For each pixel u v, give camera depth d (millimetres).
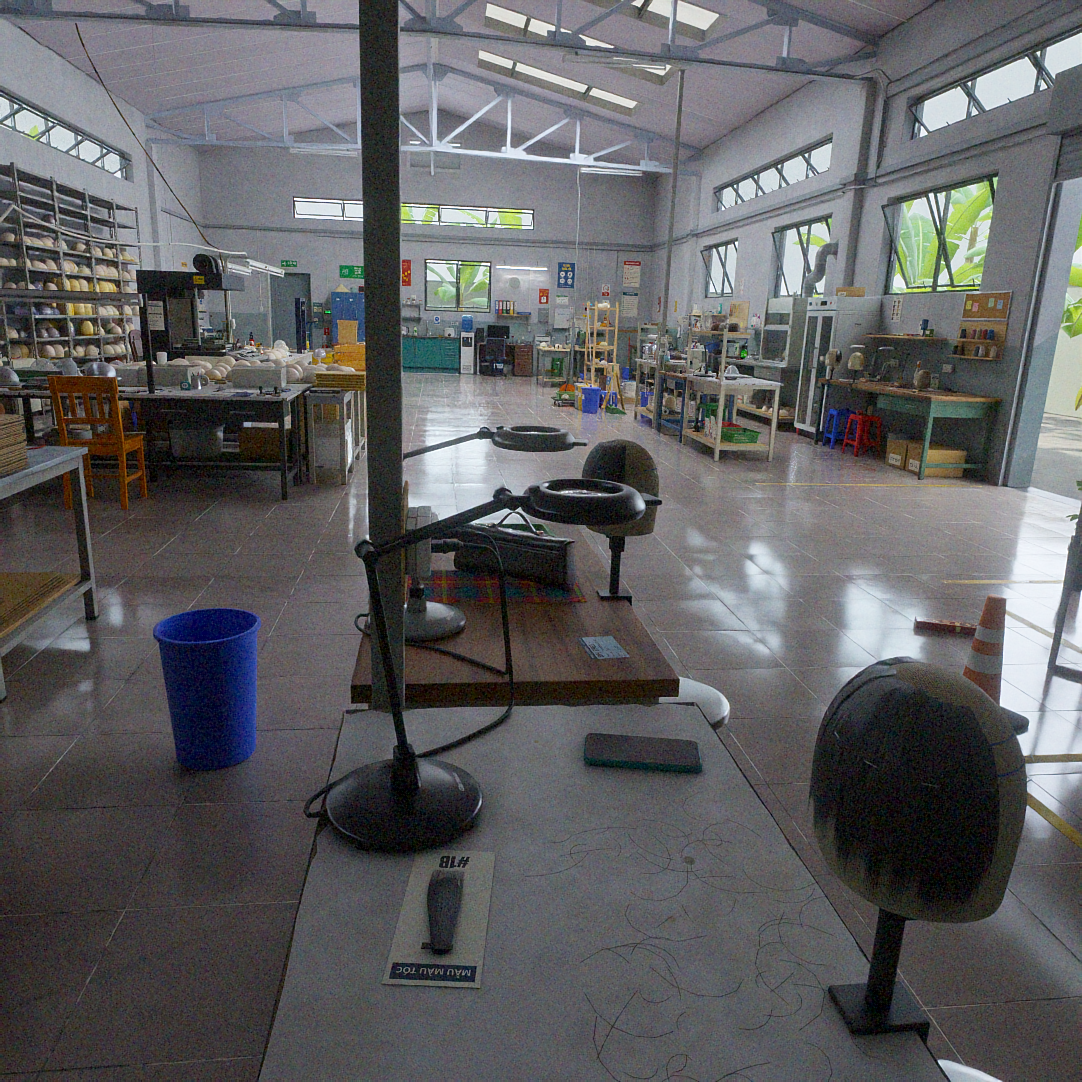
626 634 1633
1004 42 7658
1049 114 6838
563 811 1036
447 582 1907
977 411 7756
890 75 9613
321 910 849
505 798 1060
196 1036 1571
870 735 634
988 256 7896
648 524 1748
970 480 7904
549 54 13390
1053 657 3444
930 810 599
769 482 7429
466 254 19763
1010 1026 1660
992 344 7813
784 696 3115
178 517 5439
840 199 10796
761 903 883
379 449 1204
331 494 6292
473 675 1420
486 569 1945
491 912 855
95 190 12969
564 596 1840
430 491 6528
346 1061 679
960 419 8311
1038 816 2393
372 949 800
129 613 3714
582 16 11537
